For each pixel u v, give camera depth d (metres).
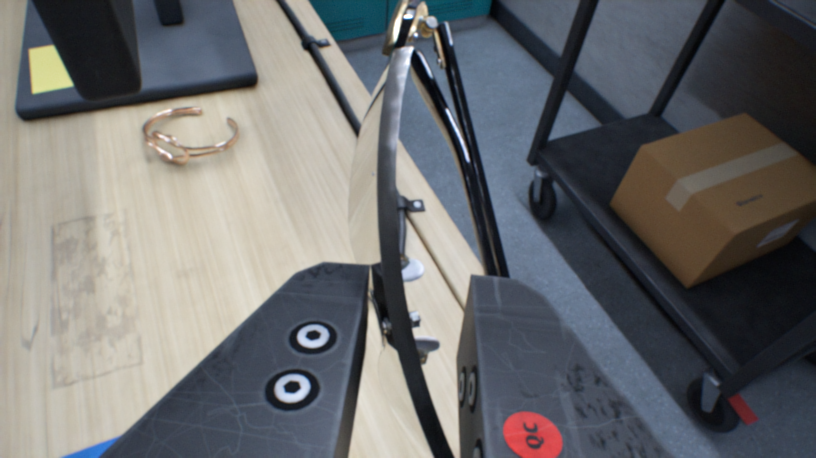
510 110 1.926
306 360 0.088
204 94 0.407
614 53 1.773
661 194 1.178
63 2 0.188
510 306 0.104
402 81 0.104
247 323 0.095
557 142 1.488
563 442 0.078
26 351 0.268
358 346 0.100
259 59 0.441
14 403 0.251
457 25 2.228
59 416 0.249
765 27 1.307
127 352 0.271
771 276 1.234
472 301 0.105
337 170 0.364
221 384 0.082
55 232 0.316
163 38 0.430
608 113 1.861
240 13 0.484
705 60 1.479
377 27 2.052
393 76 0.104
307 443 0.074
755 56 1.350
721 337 1.120
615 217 1.320
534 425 0.080
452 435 0.255
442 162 1.728
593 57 1.866
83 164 0.352
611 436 0.080
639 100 1.733
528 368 0.090
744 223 1.057
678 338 1.368
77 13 0.193
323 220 0.335
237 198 0.342
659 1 1.559
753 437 1.215
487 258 0.130
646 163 1.190
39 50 0.408
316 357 0.089
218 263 0.309
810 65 1.239
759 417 1.247
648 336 1.366
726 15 1.388
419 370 0.096
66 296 0.289
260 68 0.433
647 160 1.185
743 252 1.172
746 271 1.238
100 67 0.210
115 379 0.262
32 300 0.286
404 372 0.096
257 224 0.330
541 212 1.565
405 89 1.964
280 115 0.397
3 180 0.339
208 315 0.287
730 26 1.386
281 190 0.349
